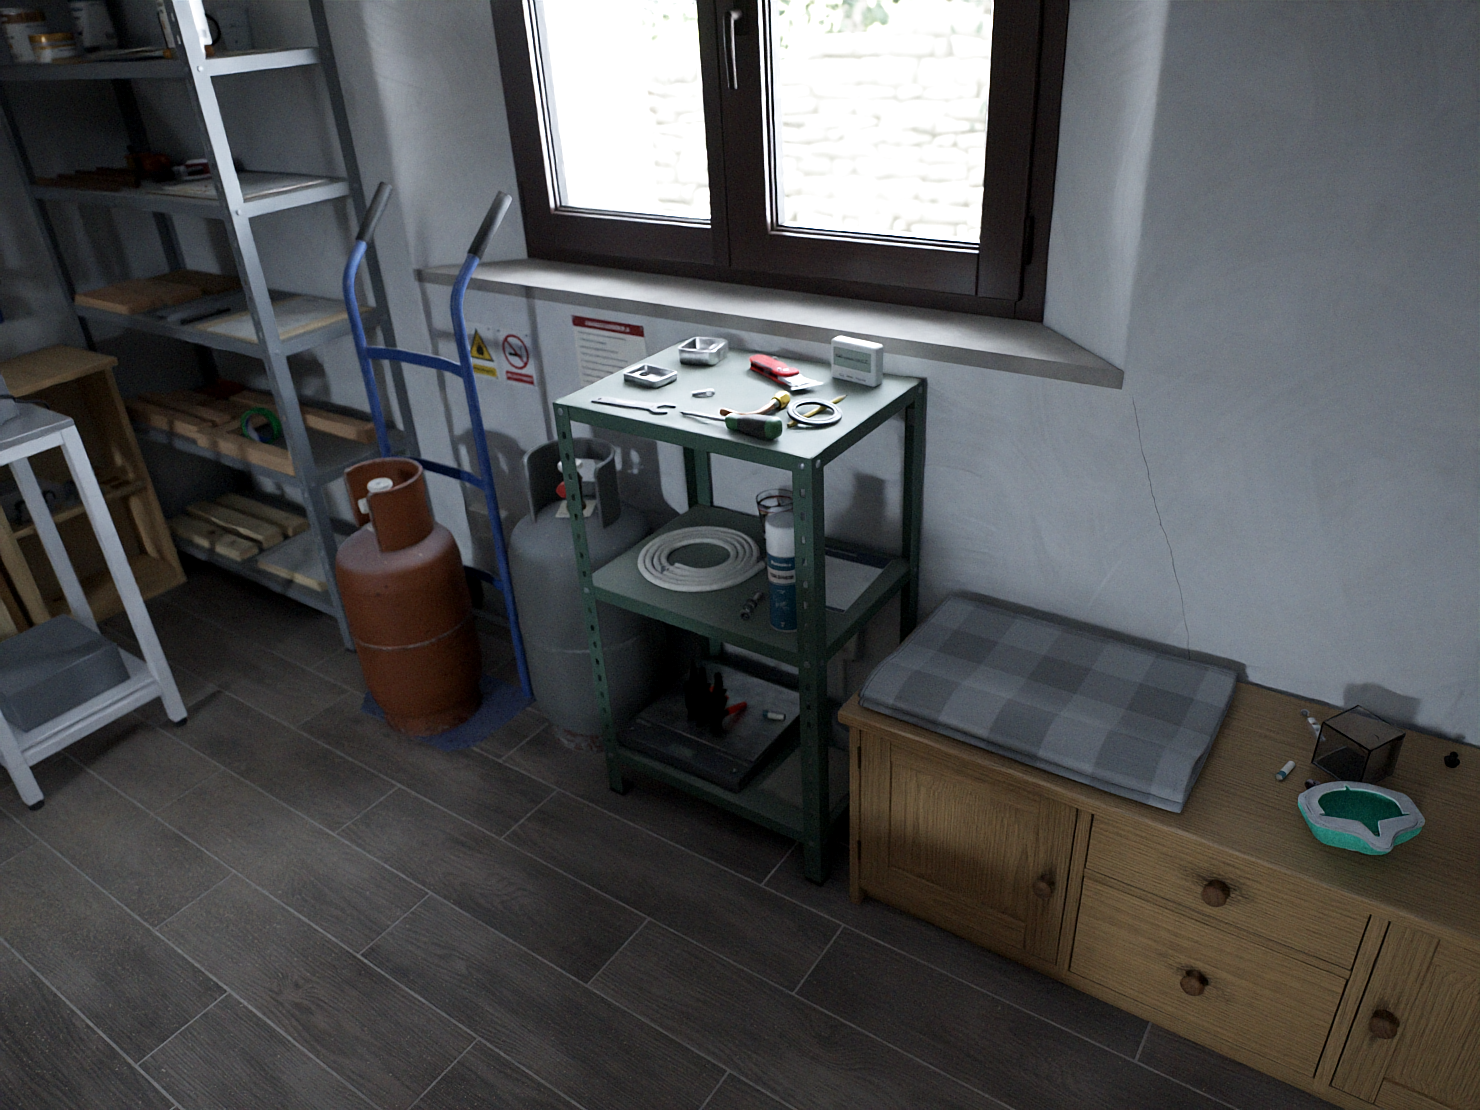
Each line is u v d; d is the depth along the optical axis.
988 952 1.821
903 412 1.877
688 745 2.113
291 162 2.555
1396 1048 1.415
